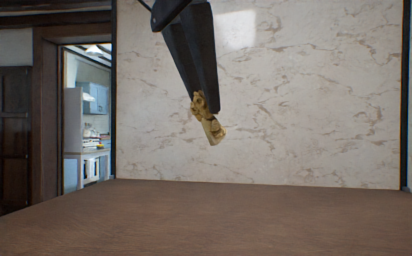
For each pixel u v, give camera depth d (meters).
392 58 1.148
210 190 1.115
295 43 1.217
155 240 0.614
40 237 0.628
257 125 1.249
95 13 2.403
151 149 1.341
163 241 0.609
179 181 1.300
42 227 0.690
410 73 1.110
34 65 2.591
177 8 0.316
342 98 1.184
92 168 5.140
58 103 2.785
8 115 2.660
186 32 0.317
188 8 0.295
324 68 1.196
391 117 1.150
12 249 0.567
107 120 6.937
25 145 2.644
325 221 0.747
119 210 0.835
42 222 0.726
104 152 3.569
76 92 3.069
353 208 0.871
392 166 1.151
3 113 2.670
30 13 2.491
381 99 1.157
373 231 0.677
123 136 1.366
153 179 1.340
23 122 2.649
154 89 1.336
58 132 2.788
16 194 2.663
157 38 1.331
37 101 2.589
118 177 1.373
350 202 0.942
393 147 1.150
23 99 2.644
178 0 0.295
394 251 0.569
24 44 2.659
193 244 0.595
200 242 0.605
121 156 1.369
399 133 1.145
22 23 2.533
